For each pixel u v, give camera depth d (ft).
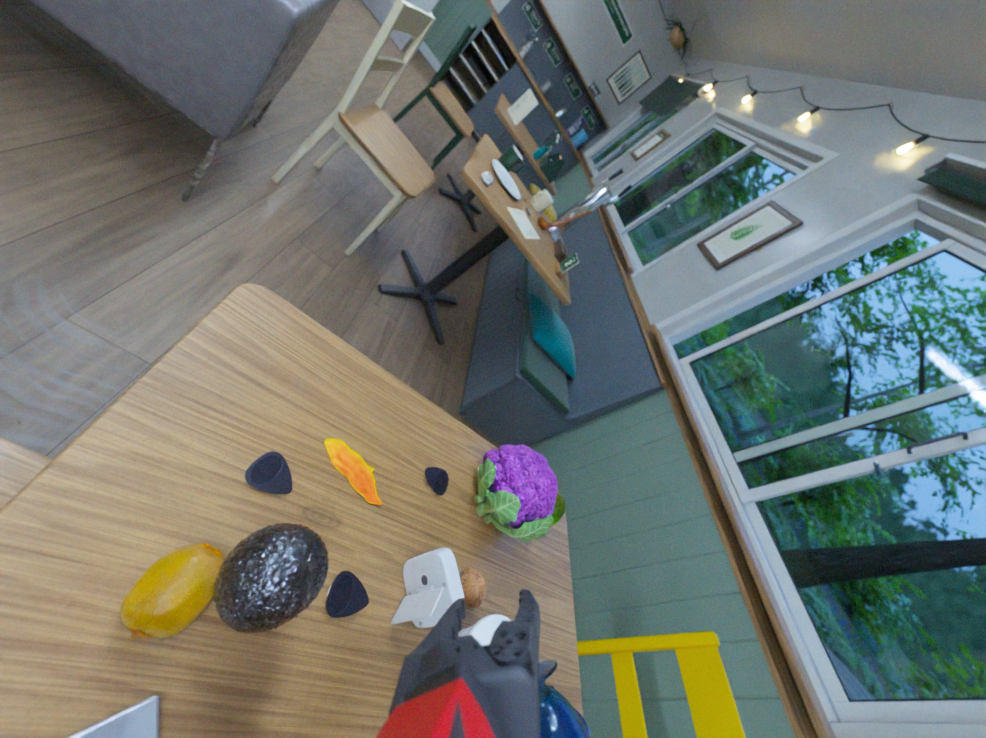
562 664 1.836
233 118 3.339
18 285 2.653
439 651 0.580
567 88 14.831
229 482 1.082
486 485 1.723
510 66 14.405
